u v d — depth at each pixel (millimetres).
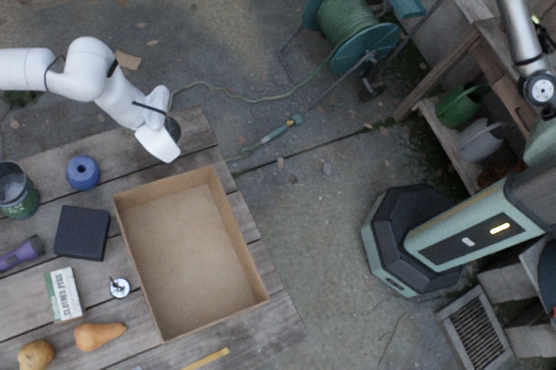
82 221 975
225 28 2386
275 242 1982
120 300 976
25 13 2088
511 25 1098
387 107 2474
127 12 2258
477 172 2160
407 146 2403
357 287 2003
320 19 2063
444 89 2673
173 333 977
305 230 2044
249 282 1061
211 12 2407
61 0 2141
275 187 2088
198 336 993
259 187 2066
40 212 998
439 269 1800
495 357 2015
